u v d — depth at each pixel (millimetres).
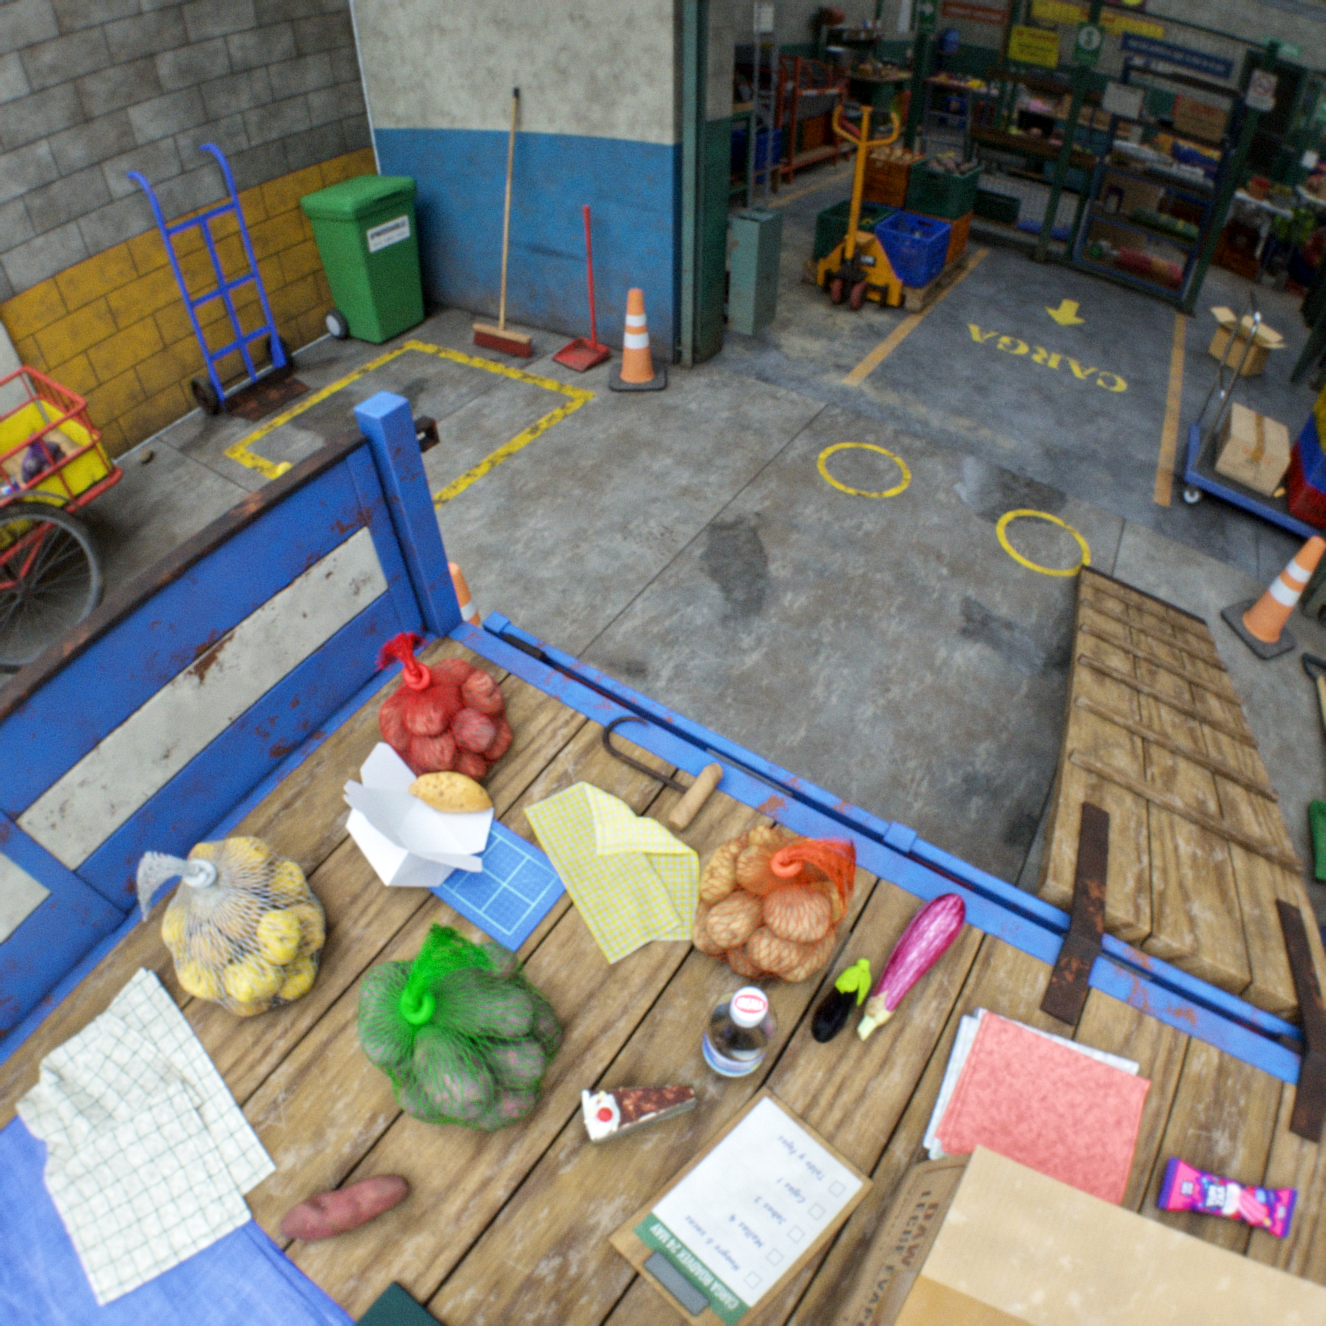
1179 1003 803
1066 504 2908
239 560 867
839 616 2471
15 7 1859
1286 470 2847
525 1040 719
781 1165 716
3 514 1978
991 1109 724
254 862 809
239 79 2854
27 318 2589
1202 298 4890
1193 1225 618
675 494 2921
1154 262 4790
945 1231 500
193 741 907
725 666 2332
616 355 3741
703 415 3322
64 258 2610
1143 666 1820
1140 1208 646
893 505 2877
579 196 3263
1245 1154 661
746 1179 707
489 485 2984
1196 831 1150
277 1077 772
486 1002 687
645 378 3497
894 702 2229
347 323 3954
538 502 2899
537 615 2488
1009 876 1832
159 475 3171
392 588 1131
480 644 1242
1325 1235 572
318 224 3481
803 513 2839
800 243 5020
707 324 3539
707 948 865
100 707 762
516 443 3188
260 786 1053
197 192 3002
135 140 2610
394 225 3554
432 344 3916
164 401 3397
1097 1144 683
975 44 9531
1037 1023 808
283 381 3714
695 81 2592
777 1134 739
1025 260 5055
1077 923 882
